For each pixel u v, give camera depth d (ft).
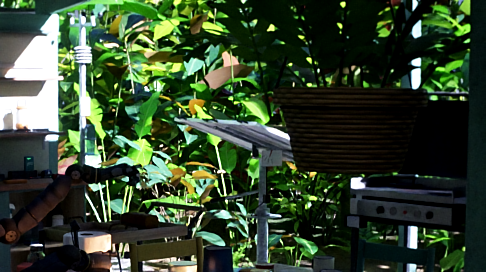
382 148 4.302
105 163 31.938
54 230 17.793
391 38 4.601
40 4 24.488
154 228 18.343
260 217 24.796
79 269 10.795
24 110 23.595
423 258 15.250
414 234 23.742
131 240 17.615
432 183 22.404
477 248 3.936
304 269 15.383
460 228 20.309
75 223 10.865
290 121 4.420
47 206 12.901
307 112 4.309
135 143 32.551
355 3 4.245
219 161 37.297
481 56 3.845
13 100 23.871
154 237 17.928
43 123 24.457
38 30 23.951
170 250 15.933
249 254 33.207
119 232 17.461
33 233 23.752
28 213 12.883
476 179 3.912
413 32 23.033
